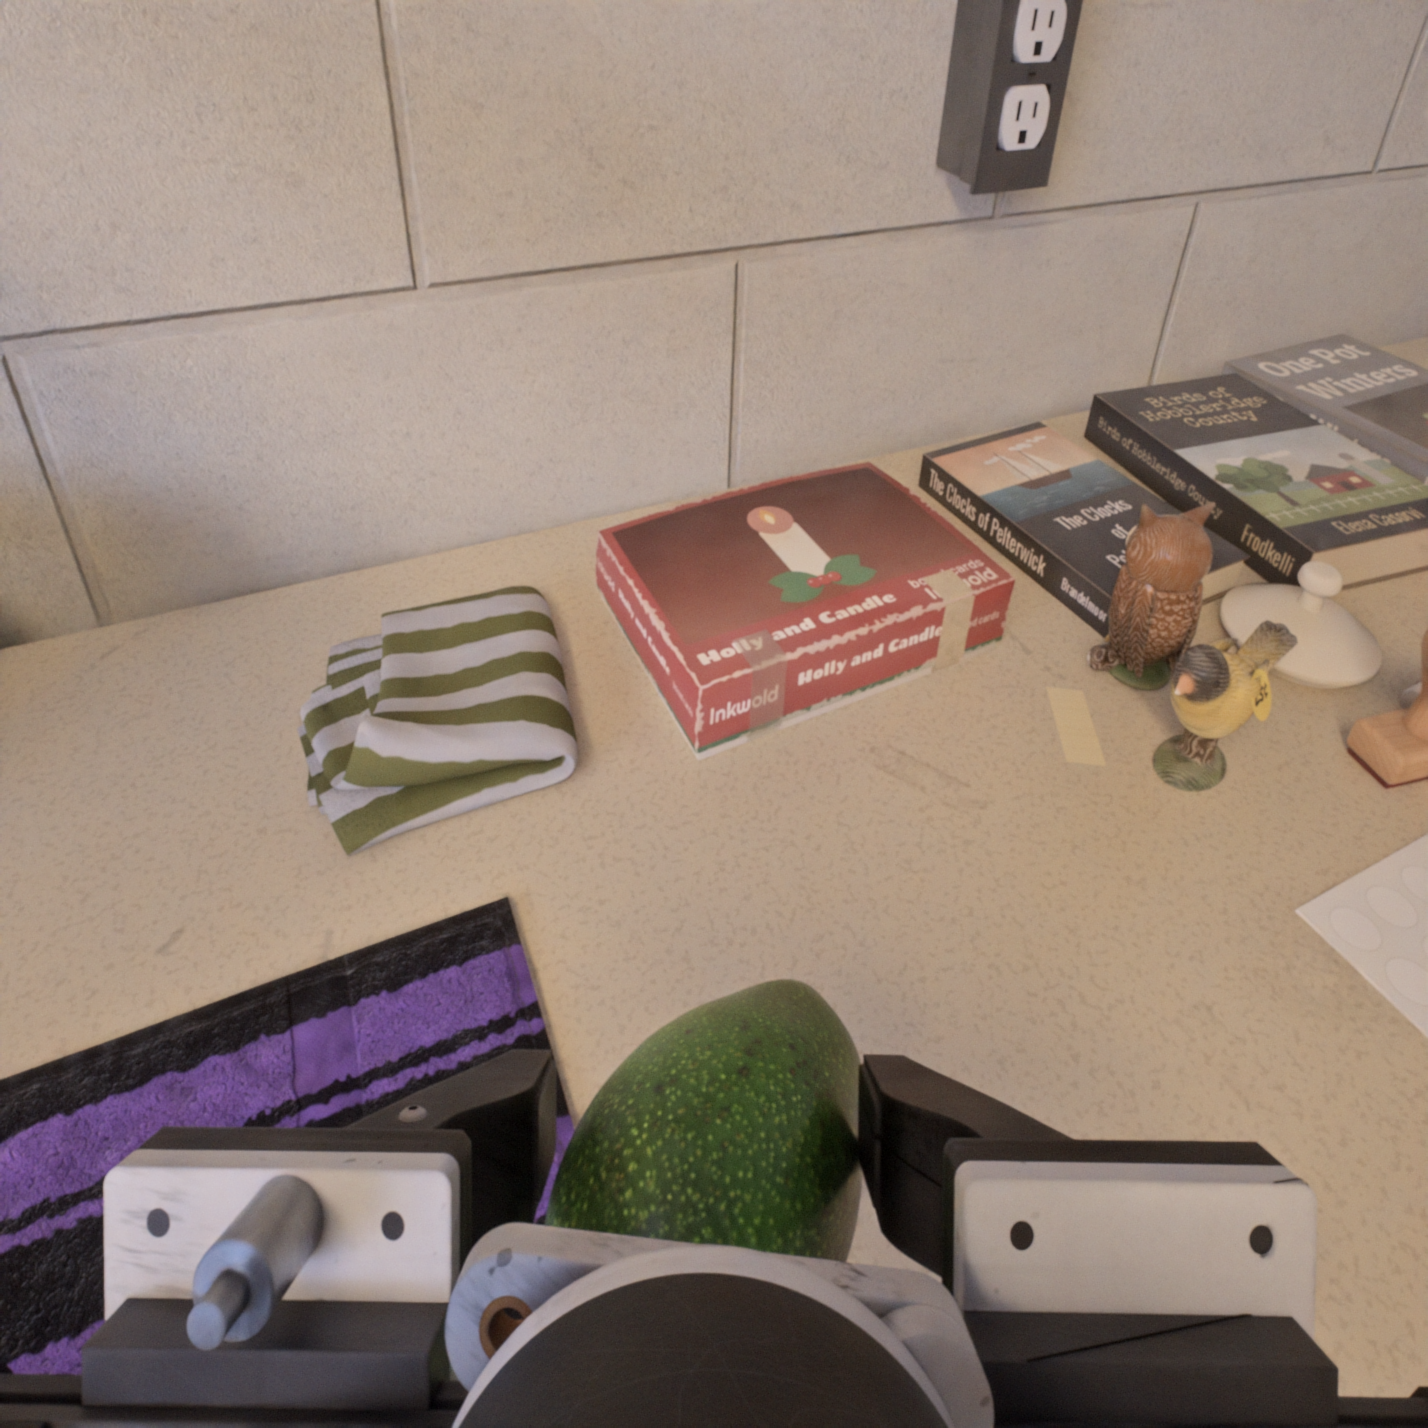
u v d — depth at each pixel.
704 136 0.533
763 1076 0.172
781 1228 0.159
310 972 0.340
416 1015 0.329
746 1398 0.068
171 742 0.431
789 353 0.624
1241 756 0.444
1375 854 0.402
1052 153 0.579
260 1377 0.102
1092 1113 0.314
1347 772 0.438
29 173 0.416
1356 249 0.811
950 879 0.385
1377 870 0.394
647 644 0.457
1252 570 0.563
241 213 0.457
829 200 0.584
